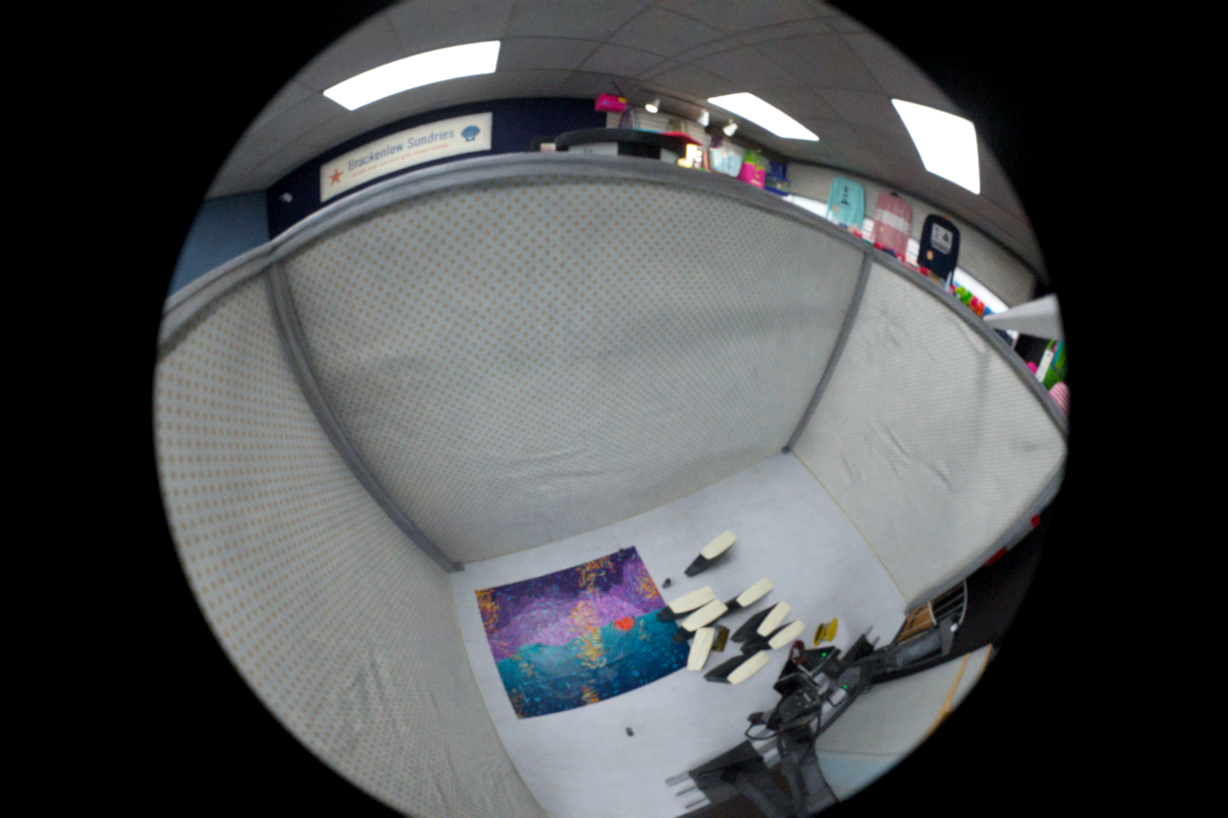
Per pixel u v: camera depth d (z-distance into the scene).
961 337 0.358
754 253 0.485
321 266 0.215
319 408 0.298
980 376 0.306
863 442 0.816
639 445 0.711
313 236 0.169
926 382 0.526
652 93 1.542
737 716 0.402
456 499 0.582
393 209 0.231
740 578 0.766
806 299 0.630
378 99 0.646
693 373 0.628
